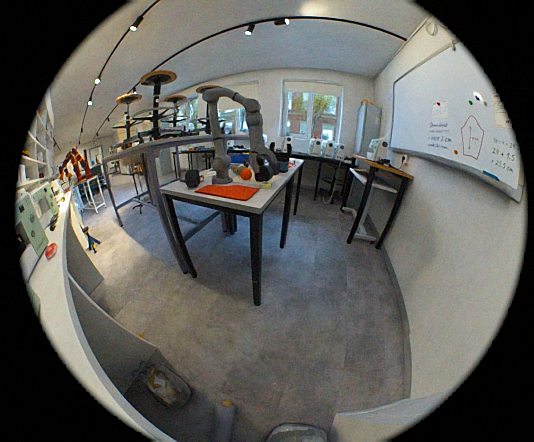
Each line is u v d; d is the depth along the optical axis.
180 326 0.631
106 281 0.667
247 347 0.600
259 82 2.250
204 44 0.984
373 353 0.479
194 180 0.612
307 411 0.232
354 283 1.018
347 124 2.196
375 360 0.430
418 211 0.827
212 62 1.592
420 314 0.470
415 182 0.891
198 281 0.976
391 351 0.442
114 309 0.510
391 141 1.297
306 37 0.926
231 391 0.341
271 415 0.221
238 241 1.446
